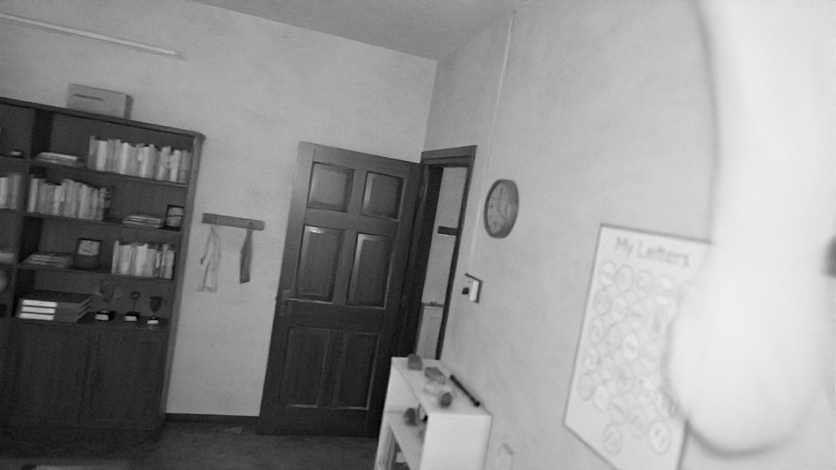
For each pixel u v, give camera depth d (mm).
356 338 3758
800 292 611
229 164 3551
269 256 3690
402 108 3825
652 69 1590
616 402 1525
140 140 3376
